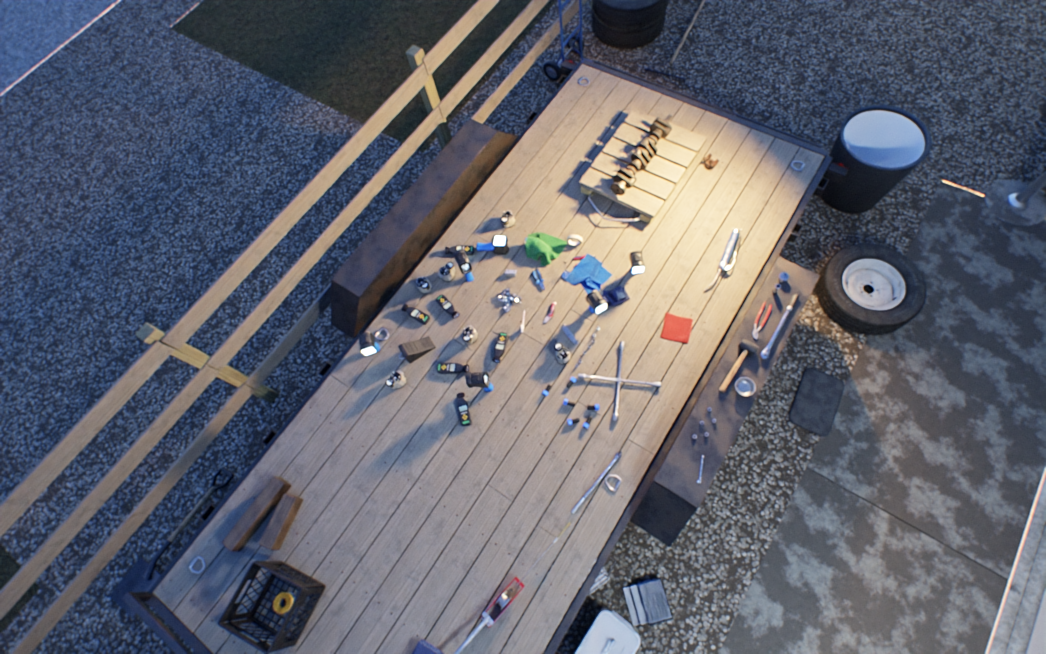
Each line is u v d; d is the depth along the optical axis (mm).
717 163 3814
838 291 3771
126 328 4487
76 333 4517
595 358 3378
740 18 5222
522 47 5363
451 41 3801
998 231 4052
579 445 3169
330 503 3179
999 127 4423
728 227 3661
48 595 3673
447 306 3590
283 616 2957
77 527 3113
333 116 5240
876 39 4940
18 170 5377
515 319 3543
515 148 4128
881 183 3818
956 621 3101
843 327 3852
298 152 5095
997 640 3046
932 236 4090
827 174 3871
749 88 4857
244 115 5370
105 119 5552
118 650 3488
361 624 2901
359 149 3554
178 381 4237
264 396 3975
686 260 3592
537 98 5066
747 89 4854
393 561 3014
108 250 4845
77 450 2876
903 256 3836
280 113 5330
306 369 4167
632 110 3997
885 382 3686
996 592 3138
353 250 4575
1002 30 4834
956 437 3499
